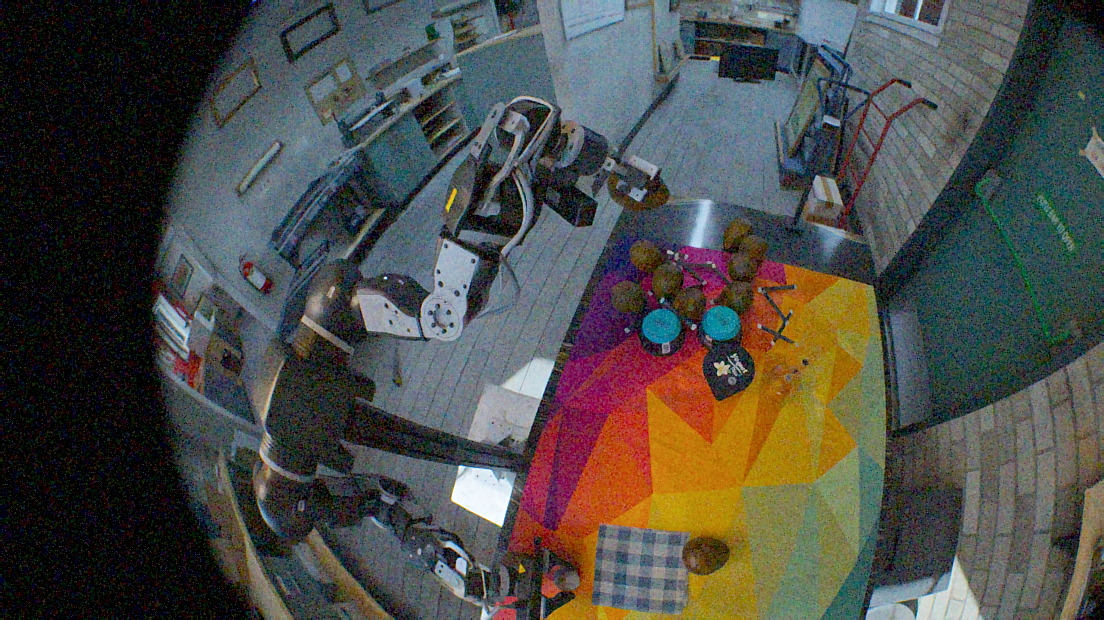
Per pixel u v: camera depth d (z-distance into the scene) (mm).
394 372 1321
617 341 673
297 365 159
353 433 253
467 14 2220
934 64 783
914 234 1169
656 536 460
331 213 1702
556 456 541
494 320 1581
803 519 469
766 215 886
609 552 442
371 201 2178
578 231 1922
